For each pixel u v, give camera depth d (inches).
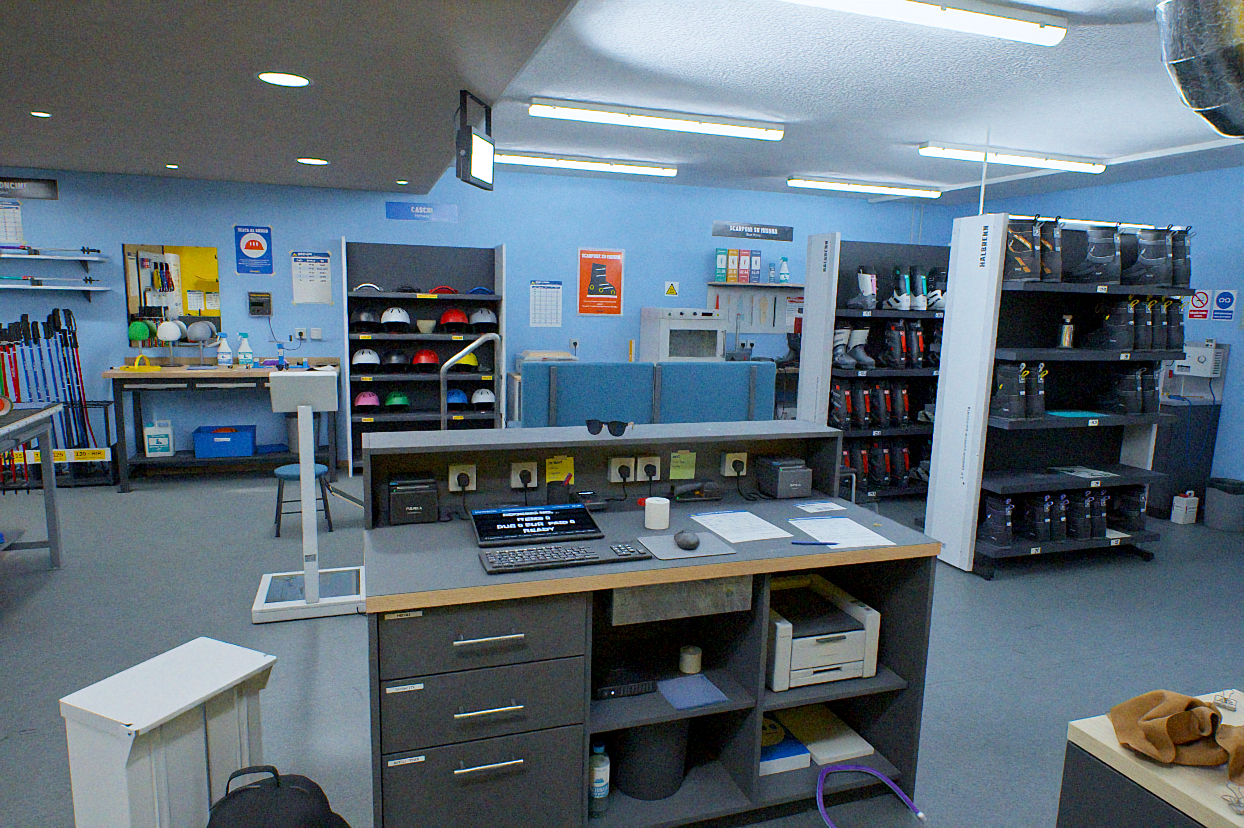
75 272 234.04
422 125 151.69
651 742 87.78
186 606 149.06
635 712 84.71
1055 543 178.94
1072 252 182.54
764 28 119.24
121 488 227.30
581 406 153.33
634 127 192.85
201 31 98.43
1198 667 135.40
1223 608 162.49
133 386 222.92
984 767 104.48
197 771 80.67
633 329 294.45
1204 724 46.38
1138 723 47.56
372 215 258.31
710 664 96.22
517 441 93.34
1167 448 224.37
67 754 101.73
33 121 158.36
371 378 250.57
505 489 101.21
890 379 237.82
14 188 225.75
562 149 225.40
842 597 98.83
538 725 78.30
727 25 118.37
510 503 100.98
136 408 242.35
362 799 94.44
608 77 148.76
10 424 140.05
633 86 154.72
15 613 143.86
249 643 134.49
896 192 275.12
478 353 276.62
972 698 122.62
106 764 74.35
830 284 226.34
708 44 127.57
